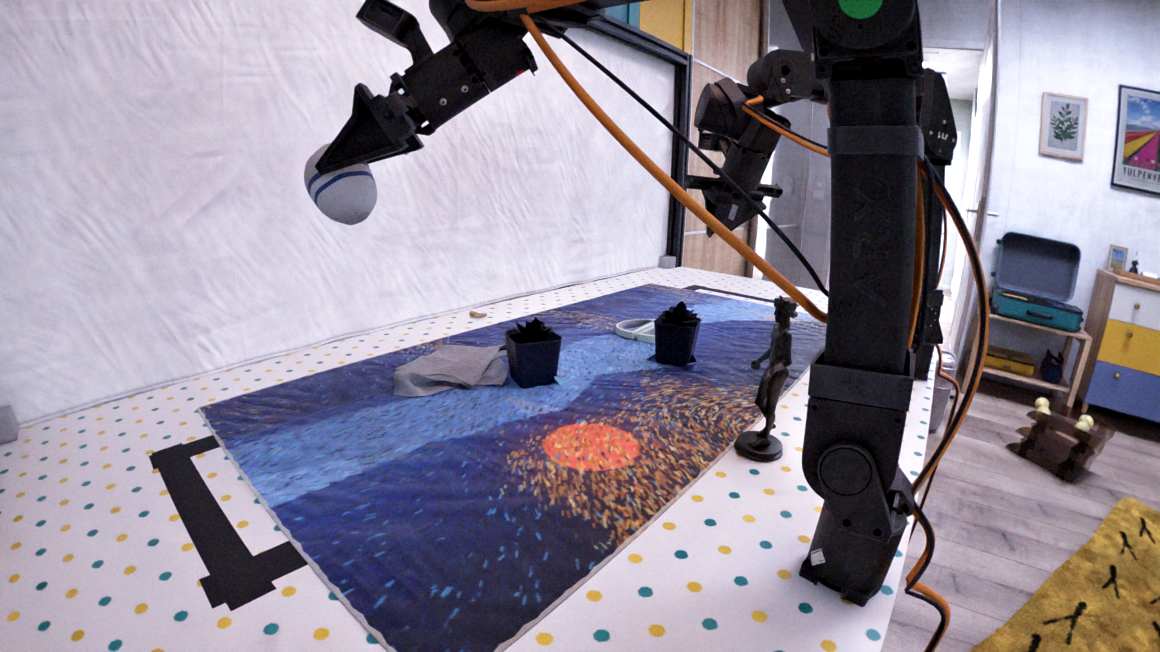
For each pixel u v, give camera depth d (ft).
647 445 1.693
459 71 1.252
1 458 1.207
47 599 0.759
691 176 2.153
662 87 4.552
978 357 0.961
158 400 1.800
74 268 1.538
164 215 1.795
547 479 1.483
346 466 1.479
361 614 0.938
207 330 2.061
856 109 0.784
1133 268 6.545
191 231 1.907
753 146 2.026
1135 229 6.567
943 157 1.961
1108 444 6.177
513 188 3.435
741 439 1.673
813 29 0.778
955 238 19.041
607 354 2.556
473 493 1.396
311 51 2.112
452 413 1.873
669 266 5.080
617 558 1.164
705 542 1.220
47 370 1.501
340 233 2.536
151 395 1.839
